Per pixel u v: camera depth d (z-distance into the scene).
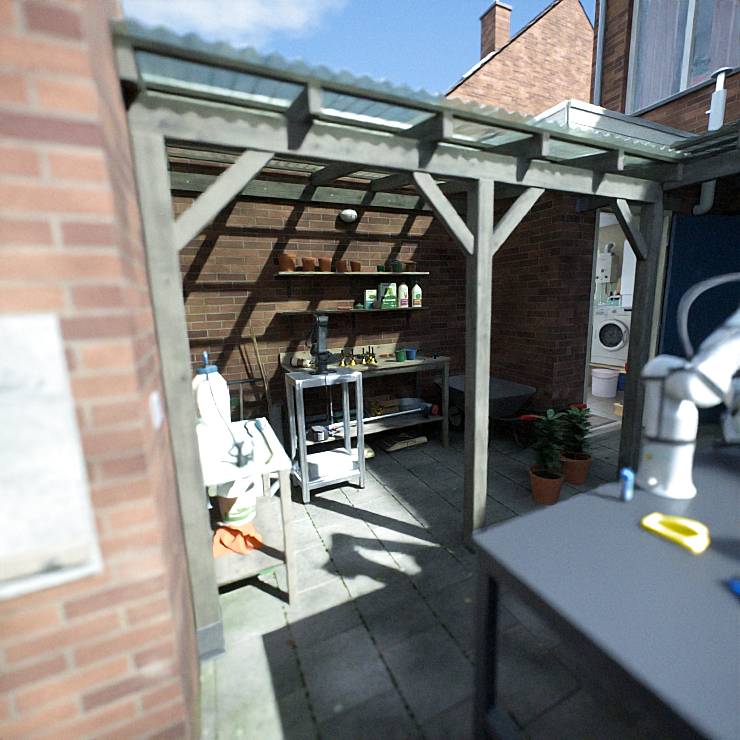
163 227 1.198
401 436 3.558
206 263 2.886
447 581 1.842
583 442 2.774
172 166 2.701
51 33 0.685
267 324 3.147
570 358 3.189
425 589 1.796
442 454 3.332
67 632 0.839
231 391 3.103
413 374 3.838
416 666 1.422
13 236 0.704
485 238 1.741
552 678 1.363
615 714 1.239
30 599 0.800
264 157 1.313
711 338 1.095
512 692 1.319
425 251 3.686
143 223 1.174
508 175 1.761
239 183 1.292
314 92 1.256
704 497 1.158
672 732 0.598
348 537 2.207
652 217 2.257
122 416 0.822
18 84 0.677
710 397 1.054
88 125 0.726
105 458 0.820
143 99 1.140
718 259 3.599
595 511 1.101
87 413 0.794
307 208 3.146
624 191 2.120
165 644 0.934
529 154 1.772
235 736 1.209
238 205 2.921
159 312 1.228
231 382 2.304
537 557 0.916
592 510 1.107
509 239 3.413
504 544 0.967
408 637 1.548
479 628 1.031
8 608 0.786
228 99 1.477
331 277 3.322
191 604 1.408
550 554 0.925
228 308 3.000
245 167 1.292
